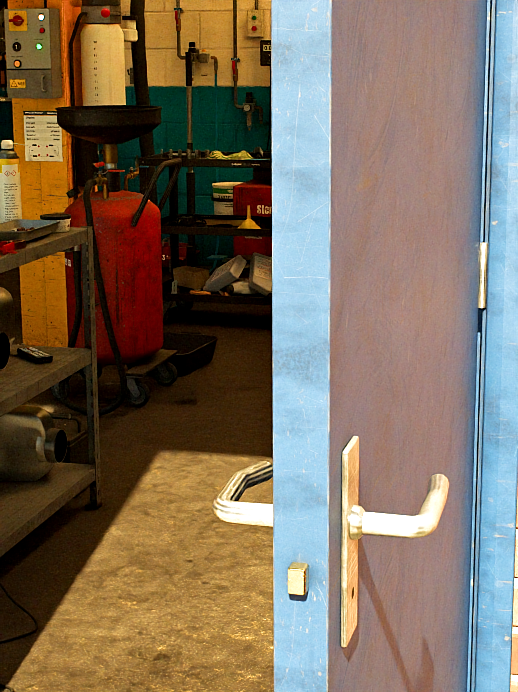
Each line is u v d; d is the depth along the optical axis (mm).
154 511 4062
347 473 958
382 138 1055
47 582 3528
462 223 1625
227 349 6235
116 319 5199
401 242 1173
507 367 1866
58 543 3805
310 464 919
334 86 871
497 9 1773
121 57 5702
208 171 8493
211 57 8266
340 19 879
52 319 5864
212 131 8431
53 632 3225
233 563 3648
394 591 1236
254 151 6852
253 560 3668
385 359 1121
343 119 904
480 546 1934
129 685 2954
